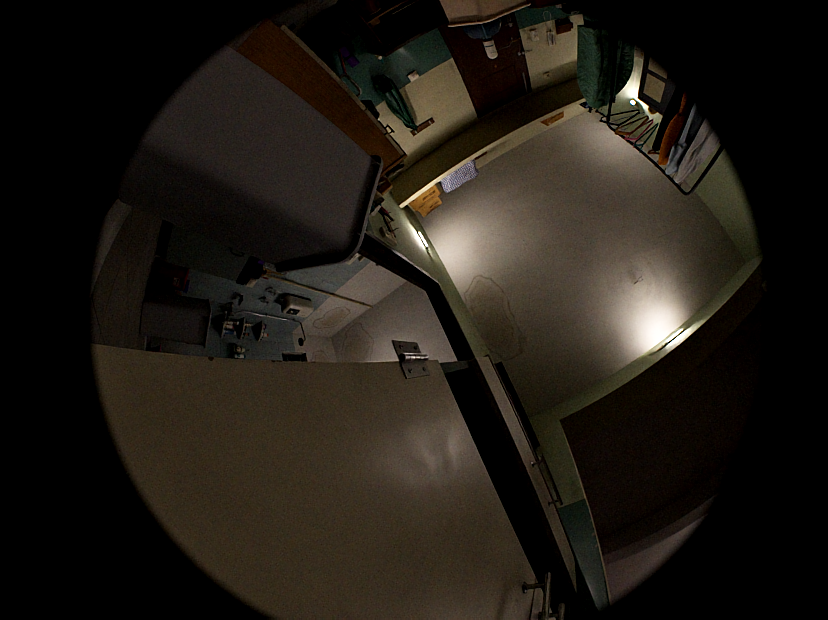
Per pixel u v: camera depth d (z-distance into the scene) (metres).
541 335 2.398
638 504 1.390
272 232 0.341
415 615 0.056
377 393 0.156
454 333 1.943
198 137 0.137
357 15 0.632
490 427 0.425
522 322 2.523
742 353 1.024
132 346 0.500
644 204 1.903
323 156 0.323
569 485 0.753
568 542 0.374
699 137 0.342
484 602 0.089
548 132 2.633
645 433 1.606
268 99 0.199
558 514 0.417
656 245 1.816
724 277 1.261
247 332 2.485
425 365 0.244
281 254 0.458
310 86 0.474
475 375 0.470
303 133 0.275
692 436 1.260
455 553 0.112
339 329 3.841
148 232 0.451
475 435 0.436
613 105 1.857
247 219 0.289
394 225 1.892
